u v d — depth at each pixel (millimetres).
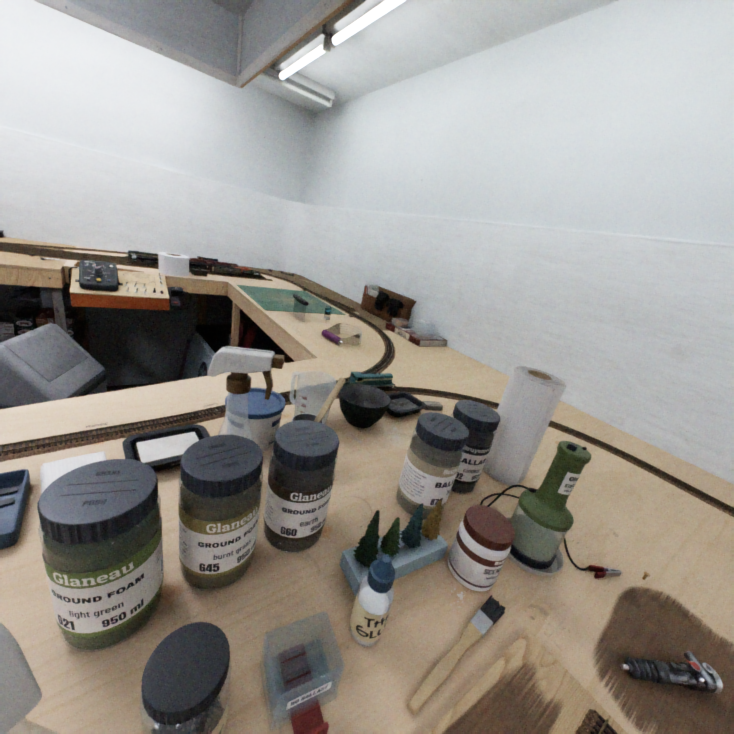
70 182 2031
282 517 419
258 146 2517
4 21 1692
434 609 412
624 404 1072
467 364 1428
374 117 2049
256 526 394
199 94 2214
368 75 1860
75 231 2129
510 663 361
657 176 994
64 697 280
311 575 421
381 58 1661
